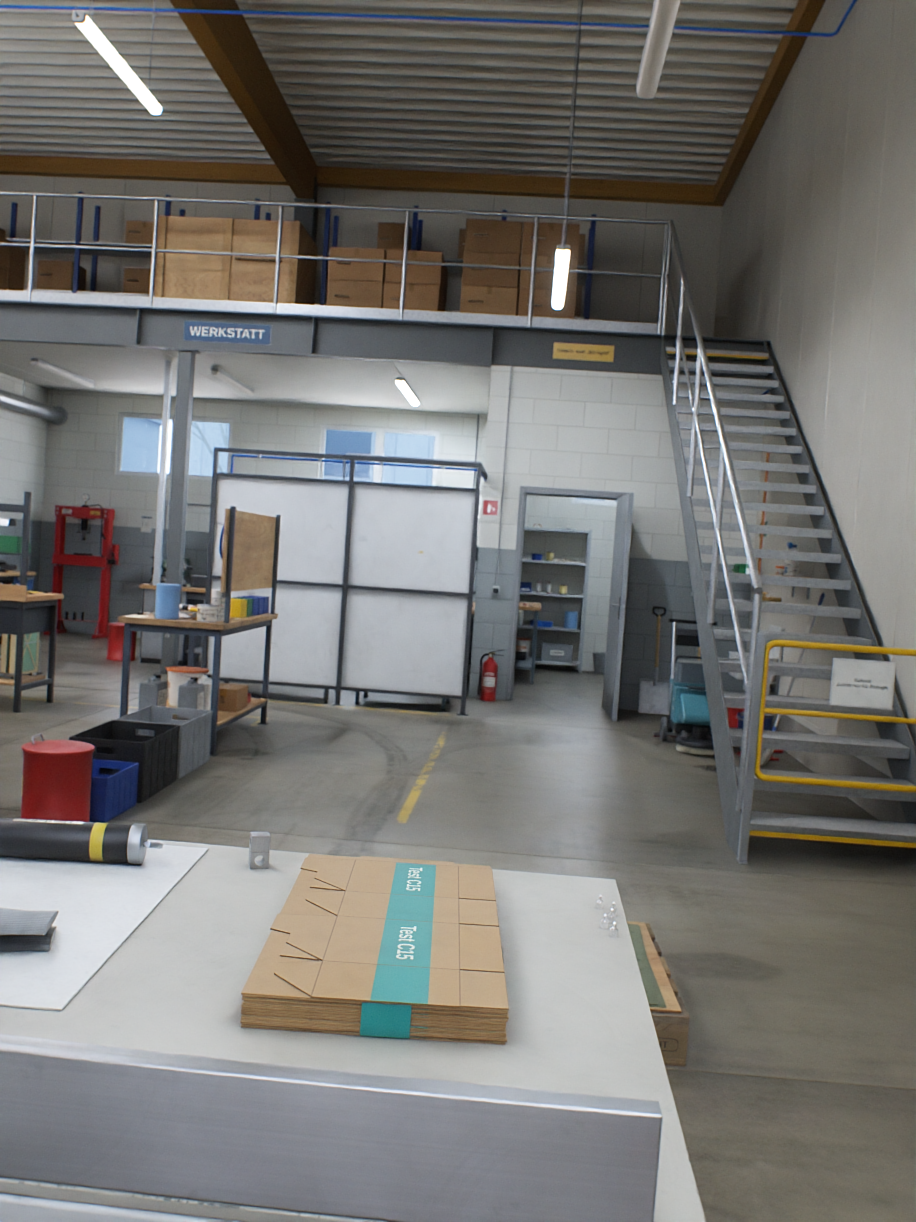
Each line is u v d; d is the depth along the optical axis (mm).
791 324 9709
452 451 14512
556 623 14525
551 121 12565
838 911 4601
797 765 8192
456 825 5660
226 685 7815
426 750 7782
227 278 11321
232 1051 1039
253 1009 1091
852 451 7546
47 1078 799
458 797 6326
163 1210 796
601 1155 774
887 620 6562
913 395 6367
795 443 8988
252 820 5473
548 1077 1030
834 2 8845
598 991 1250
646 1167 773
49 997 1121
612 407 10702
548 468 10770
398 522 9641
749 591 10698
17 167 14577
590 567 14463
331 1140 787
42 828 1576
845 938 4253
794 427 9061
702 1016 3412
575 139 13078
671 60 10860
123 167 14484
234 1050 1041
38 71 12098
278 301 11317
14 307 11154
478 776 6978
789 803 6775
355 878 1491
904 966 3975
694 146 12996
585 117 12312
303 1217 789
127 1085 795
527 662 13131
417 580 9653
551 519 14468
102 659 12010
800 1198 2425
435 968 1184
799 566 8826
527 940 1404
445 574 9635
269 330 10991
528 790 6652
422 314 10826
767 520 10165
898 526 6480
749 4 9727
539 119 12563
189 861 1637
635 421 10695
